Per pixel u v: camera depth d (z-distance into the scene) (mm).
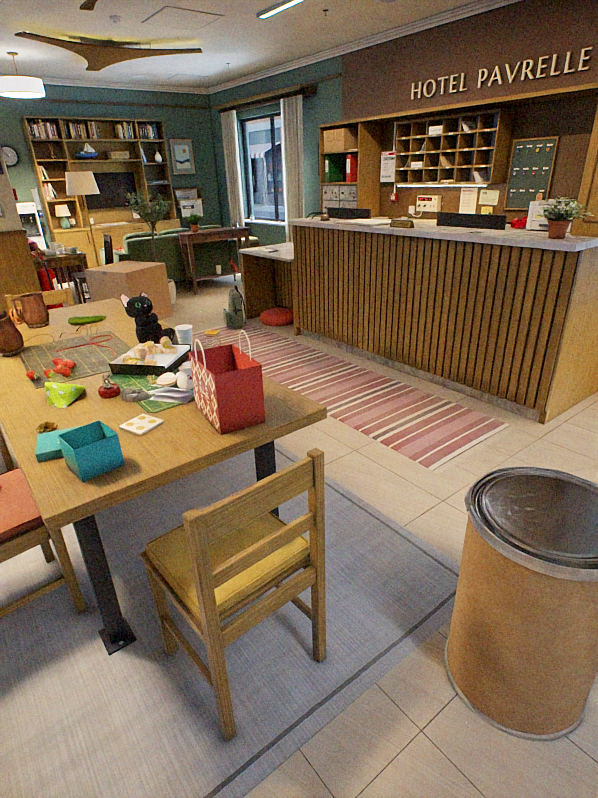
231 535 1448
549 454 2664
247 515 1128
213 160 9222
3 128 7123
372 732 1383
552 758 1307
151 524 2240
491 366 3087
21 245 3779
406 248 3348
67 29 4971
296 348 4396
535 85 4483
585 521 1208
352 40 5832
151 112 8278
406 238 3323
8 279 3802
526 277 2737
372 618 1727
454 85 5095
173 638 1605
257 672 1557
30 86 5789
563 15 4152
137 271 4993
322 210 6687
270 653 1617
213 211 9564
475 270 2976
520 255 2738
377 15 4917
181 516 2285
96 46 5288
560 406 3030
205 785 1274
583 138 4286
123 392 1708
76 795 1263
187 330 2121
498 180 4882
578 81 4206
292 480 1196
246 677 1543
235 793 1254
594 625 1151
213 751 1348
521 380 2947
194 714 1442
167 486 2511
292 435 2960
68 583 1718
